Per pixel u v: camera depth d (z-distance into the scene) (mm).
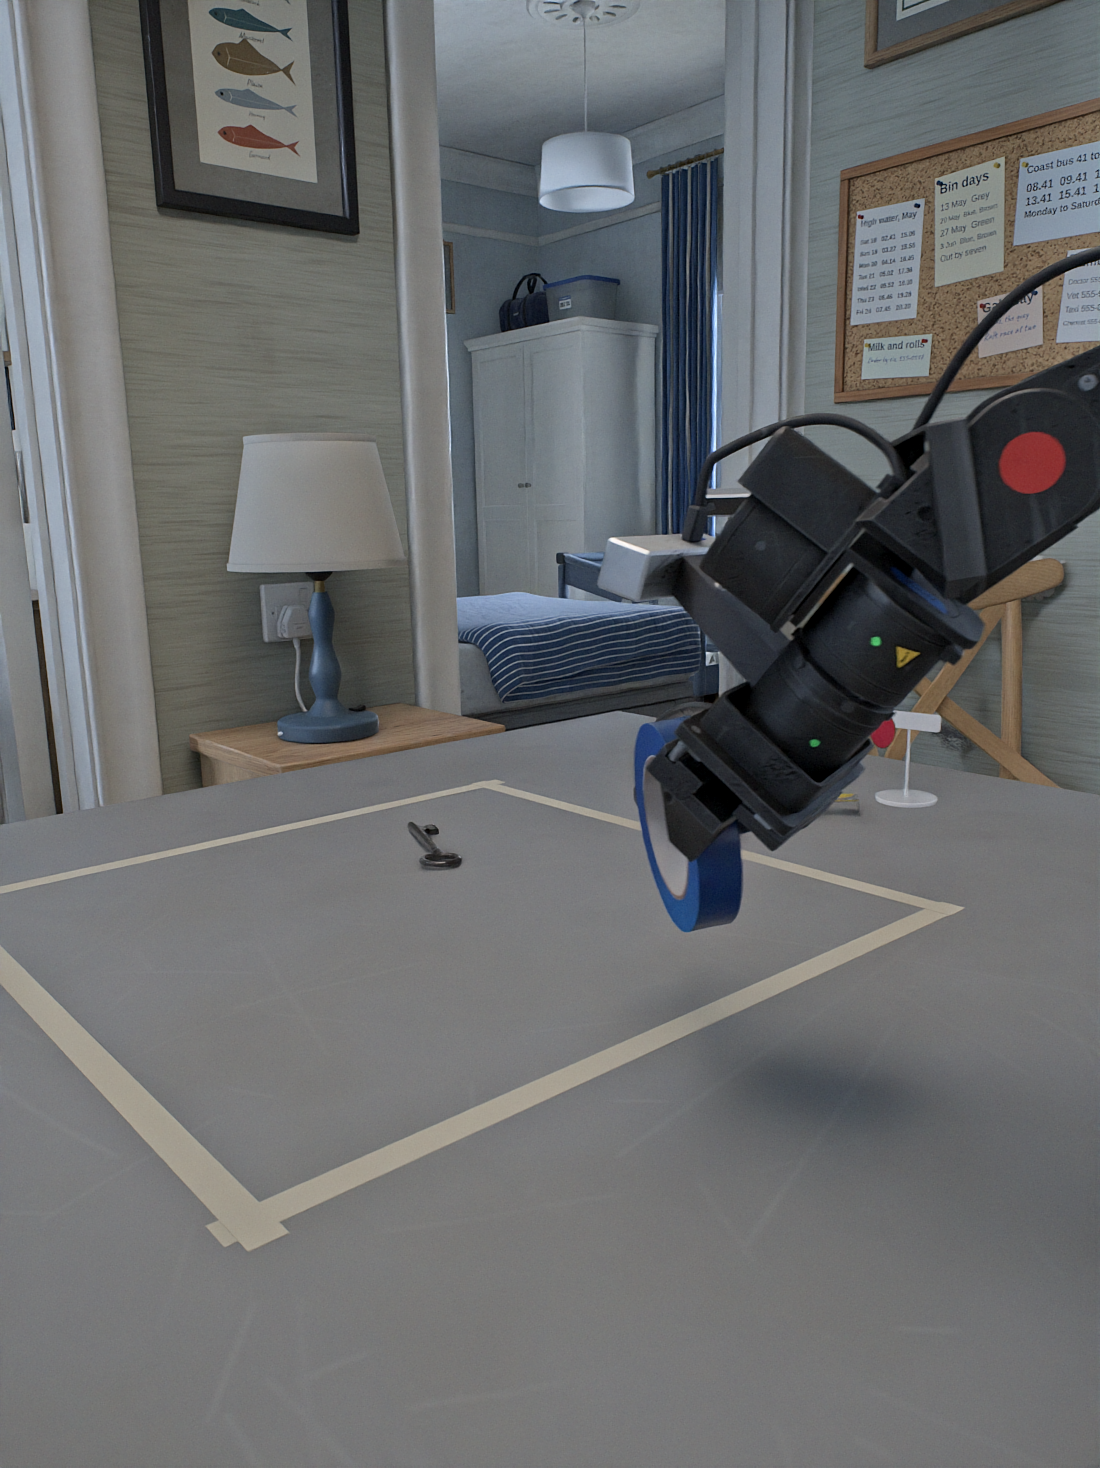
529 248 7048
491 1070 609
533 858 972
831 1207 485
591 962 749
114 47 1441
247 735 1593
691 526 569
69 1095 592
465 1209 489
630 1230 472
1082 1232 464
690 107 5867
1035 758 2107
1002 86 1970
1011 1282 436
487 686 3542
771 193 2298
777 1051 623
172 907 871
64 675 1579
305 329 1662
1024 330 1990
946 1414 374
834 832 1028
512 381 6585
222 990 718
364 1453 364
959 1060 608
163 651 1595
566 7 4628
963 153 2028
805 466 480
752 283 2357
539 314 6558
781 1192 496
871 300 2211
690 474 6171
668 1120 556
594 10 4670
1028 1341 405
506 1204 492
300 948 784
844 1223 474
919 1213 479
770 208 2305
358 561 1450
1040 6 1892
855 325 2247
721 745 522
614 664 3835
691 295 6009
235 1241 471
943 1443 363
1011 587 1997
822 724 509
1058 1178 501
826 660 499
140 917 851
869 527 469
